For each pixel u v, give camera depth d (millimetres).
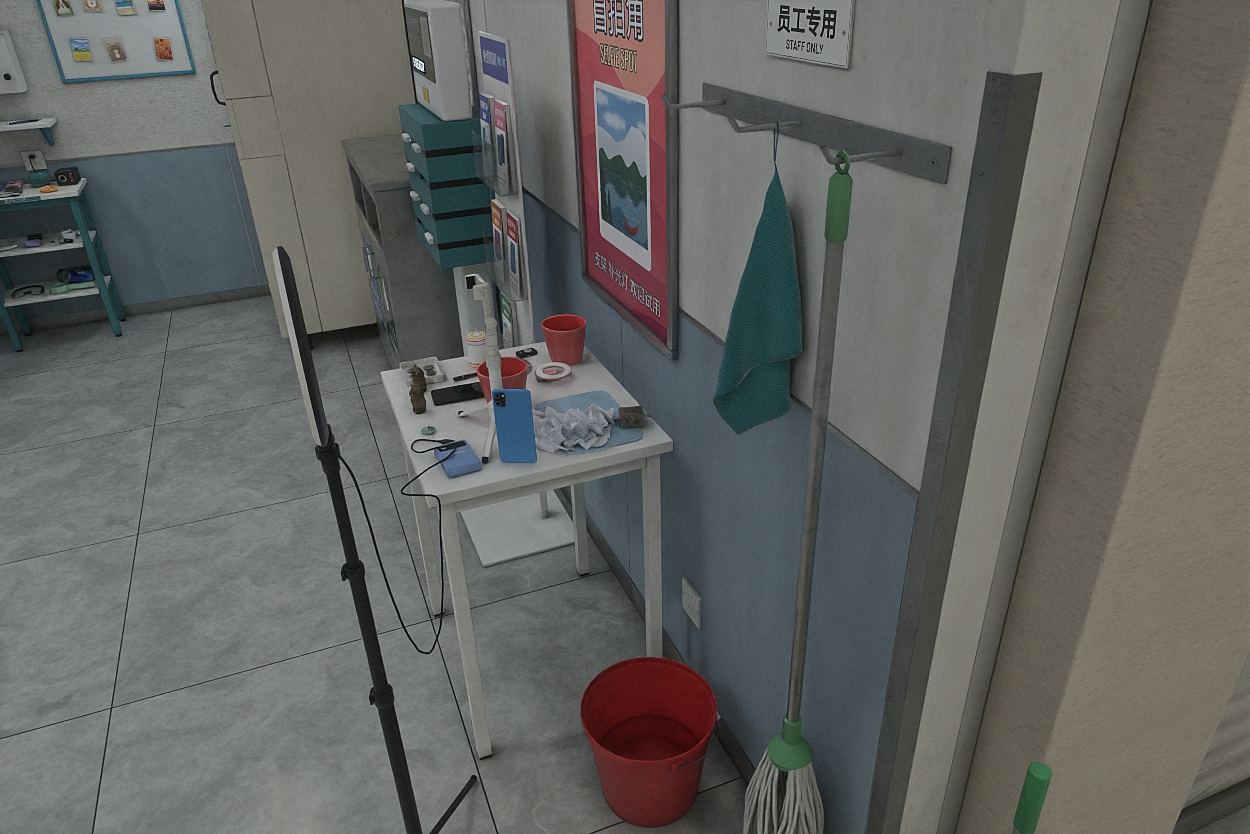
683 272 1670
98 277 4169
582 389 1983
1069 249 983
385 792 1926
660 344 1809
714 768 1954
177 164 4338
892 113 1025
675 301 1716
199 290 4635
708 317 1608
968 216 943
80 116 4103
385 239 3015
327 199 3776
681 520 1956
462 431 1828
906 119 1005
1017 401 1064
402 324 3172
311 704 2160
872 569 1266
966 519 1128
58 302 4411
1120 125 930
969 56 897
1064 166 926
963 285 971
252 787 1949
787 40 1185
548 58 2156
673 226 1641
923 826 1445
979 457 1084
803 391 1346
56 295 4136
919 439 1104
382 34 3574
